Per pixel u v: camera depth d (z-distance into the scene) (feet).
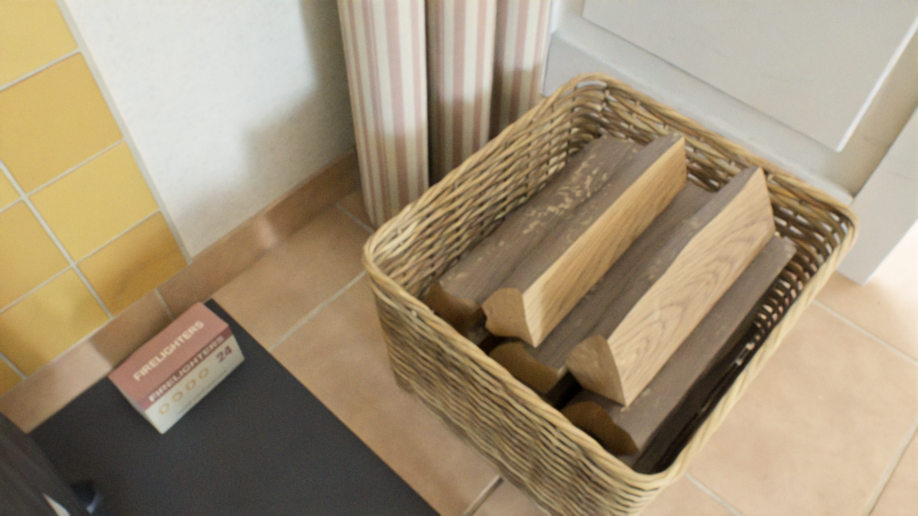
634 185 2.305
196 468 2.719
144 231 2.664
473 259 2.435
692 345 2.177
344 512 2.627
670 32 3.165
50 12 1.961
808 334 3.115
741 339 2.762
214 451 2.760
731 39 2.973
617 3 3.274
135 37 2.242
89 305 2.667
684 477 2.730
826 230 2.488
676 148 2.439
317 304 3.180
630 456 2.207
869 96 2.708
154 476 2.699
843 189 3.030
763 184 2.328
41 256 2.385
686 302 2.103
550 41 3.699
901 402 2.927
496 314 2.209
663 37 3.207
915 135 2.653
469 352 2.048
